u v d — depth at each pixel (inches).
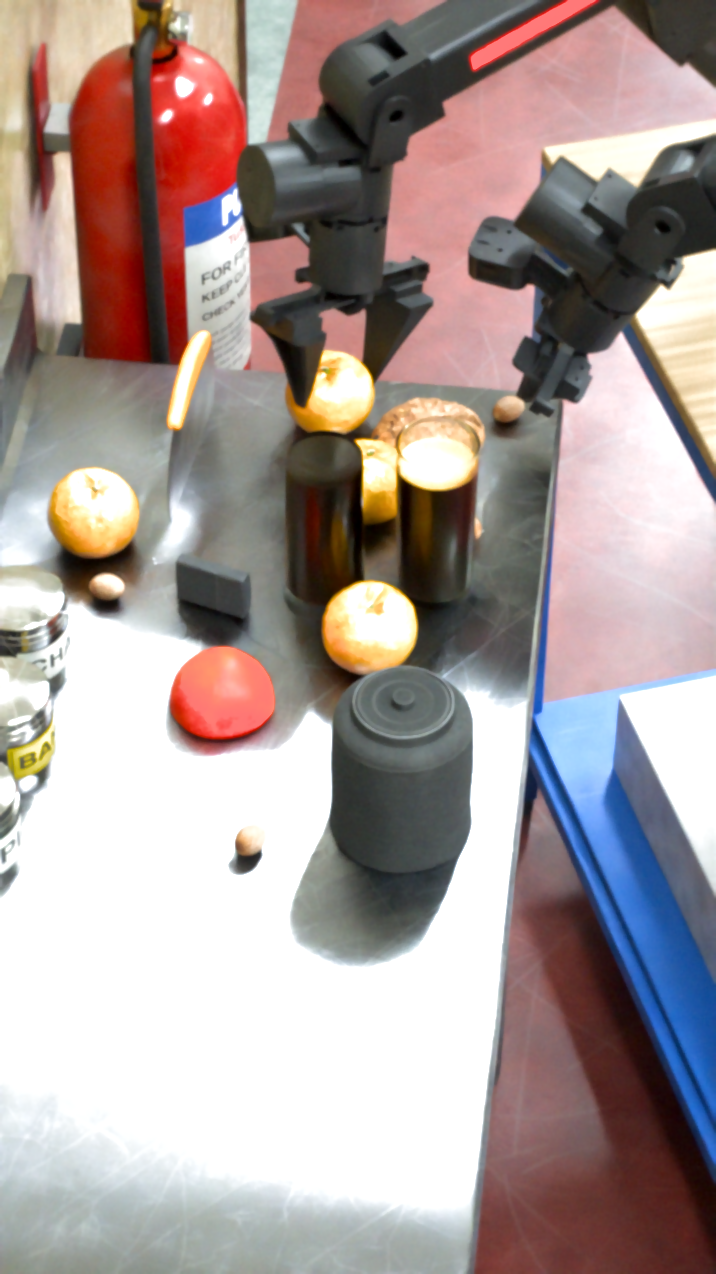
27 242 108.74
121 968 87.67
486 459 102.49
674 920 125.62
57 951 88.07
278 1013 86.62
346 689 95.23
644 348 108.22
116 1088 84.80
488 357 159.00
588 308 97.23
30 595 93.60
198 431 102.48
